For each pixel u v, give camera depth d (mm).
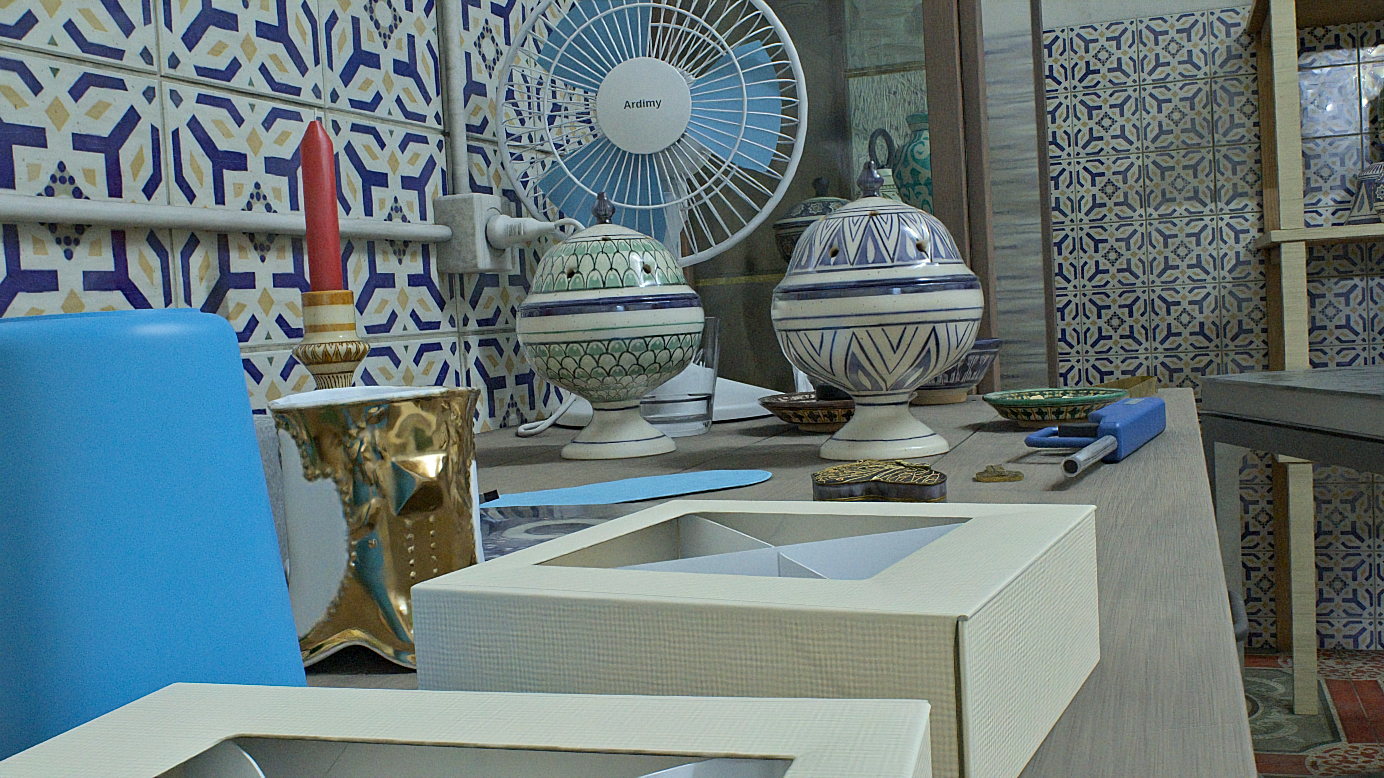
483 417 1169
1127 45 3350
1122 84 3362
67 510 218
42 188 717
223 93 862
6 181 694
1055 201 3442
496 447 1003
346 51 992
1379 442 1630
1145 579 420
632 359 849
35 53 718
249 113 884
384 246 1033
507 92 1232
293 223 898
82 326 222
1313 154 3218
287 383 914
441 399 368
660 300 852
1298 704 2820
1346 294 3216
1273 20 2733
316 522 364
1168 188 3342
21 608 217
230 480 236
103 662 218
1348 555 3261
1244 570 3349
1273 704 2902
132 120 783
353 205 995
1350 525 3254
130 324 225
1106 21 3365
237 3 875
